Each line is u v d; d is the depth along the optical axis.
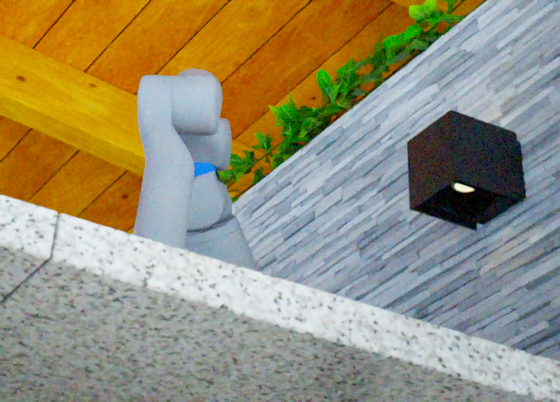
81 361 0.760
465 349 0.755
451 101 2.117
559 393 0.765
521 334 1.723
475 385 0.749
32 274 0.689
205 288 0.702
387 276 2.056
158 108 1.340
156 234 1.203
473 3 2.469
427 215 2.044
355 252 2.180
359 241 2.182
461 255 1.913
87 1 2.876
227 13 2.821
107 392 0.789
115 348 0.744
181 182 1.263
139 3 2.850
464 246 1.915
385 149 2.228
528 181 1.851
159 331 0.725
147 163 1.293
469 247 1.909
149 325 0.720
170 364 0.755
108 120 2.984
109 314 0.714
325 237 2.286
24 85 2.941
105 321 0.720
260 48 2.883
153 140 1.310
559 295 1.695
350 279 2.155
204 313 0.705
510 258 1.821
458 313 1.868
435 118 2.142
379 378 0.750
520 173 1.857
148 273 0.693
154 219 1.219
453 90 2.118
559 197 1.779
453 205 1.887
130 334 0.730
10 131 3.257
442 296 1.914
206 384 0.772
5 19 2.967
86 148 2.983
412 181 1.885
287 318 0.714
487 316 1.802
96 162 3.281
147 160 1.297
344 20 2.771
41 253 0.671
